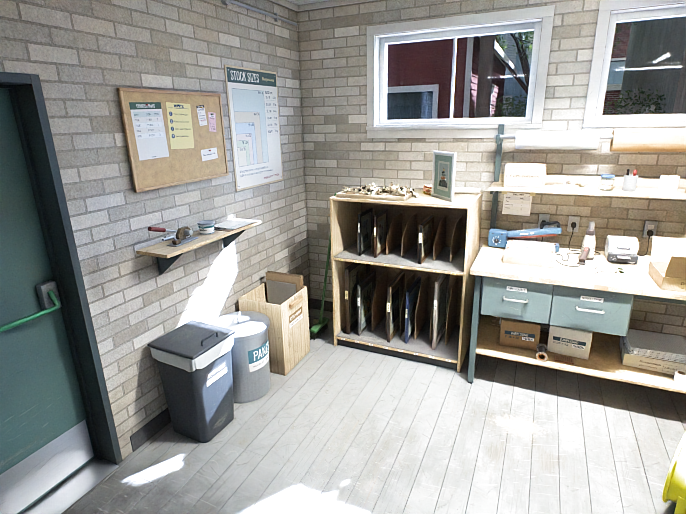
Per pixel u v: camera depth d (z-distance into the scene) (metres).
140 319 2.476
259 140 3.303
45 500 2.210
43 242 2.086
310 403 2.927
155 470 2.391
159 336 2.619
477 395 2.972
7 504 2.064
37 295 2.087
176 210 2.634
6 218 1.930
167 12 2.418
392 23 3.310
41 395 2.157
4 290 1.954
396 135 3.528
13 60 1.758
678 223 2.913
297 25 3.626
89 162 2.098
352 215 3.676
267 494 2.221
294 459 2.446
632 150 2.733
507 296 2.798
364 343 3.524
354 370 3.300
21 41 1.777
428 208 3.580
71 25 1.951
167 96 2.451
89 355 2.231
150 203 2.453
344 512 2.110
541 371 3.234
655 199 2.929
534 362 2.885
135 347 2.465
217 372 2.558
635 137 2.679
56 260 2.113
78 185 2.060
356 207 3.737
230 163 3.041
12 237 1.960
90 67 2.052
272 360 3.255
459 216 3.491
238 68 2.998
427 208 3.583
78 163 2.049
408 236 3.473
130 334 2.424
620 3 2.699
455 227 3.254
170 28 2.449
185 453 2.509
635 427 2.637
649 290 2.430
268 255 3.601
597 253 3.093
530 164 2.996
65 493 2.249
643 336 2.904
